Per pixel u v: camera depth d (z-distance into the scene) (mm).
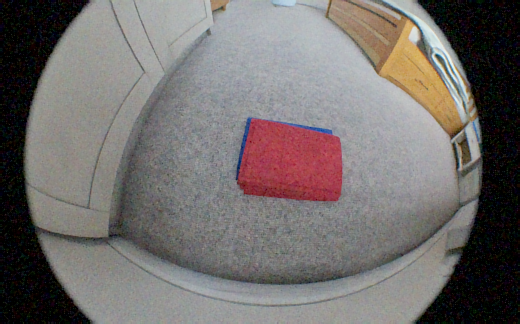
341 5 576
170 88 432
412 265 127
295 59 484
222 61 477
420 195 279
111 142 220
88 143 152
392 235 249
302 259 256
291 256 260
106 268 99
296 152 309
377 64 482
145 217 284
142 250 241
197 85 428
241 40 551
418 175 308
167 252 257
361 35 539
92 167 168
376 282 151
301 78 437
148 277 159
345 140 353
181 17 294
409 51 232
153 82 321
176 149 346
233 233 280
